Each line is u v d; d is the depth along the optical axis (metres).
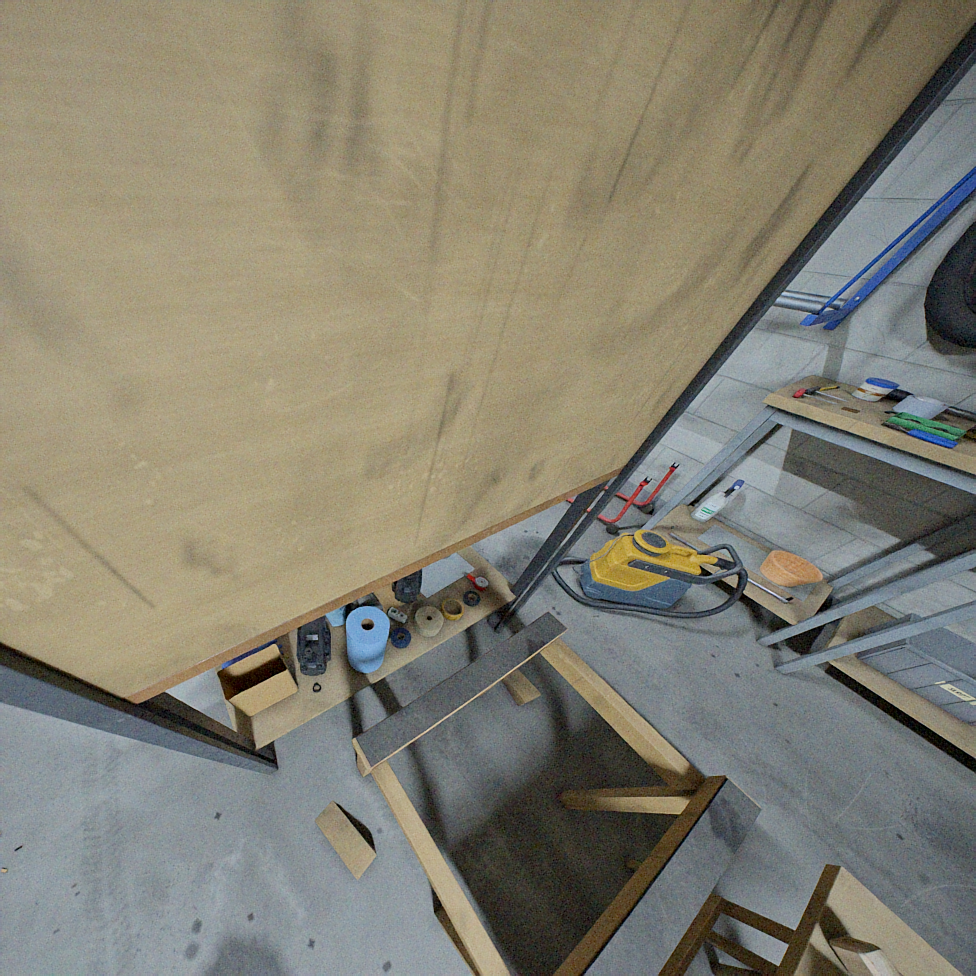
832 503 1.367
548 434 0.435
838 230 1.089
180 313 0.155
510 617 1.321
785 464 1.445
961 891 0.883
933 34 0.262
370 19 0.118
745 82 0.210
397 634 1.097
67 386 0.153
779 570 1.396
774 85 0.223
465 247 0.201
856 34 0.225
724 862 0.491
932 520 1.165
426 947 0.823
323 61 0.120
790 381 1.331
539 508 0.626
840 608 1.167
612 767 1.105
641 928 0.444
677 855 0.498
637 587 1.429
